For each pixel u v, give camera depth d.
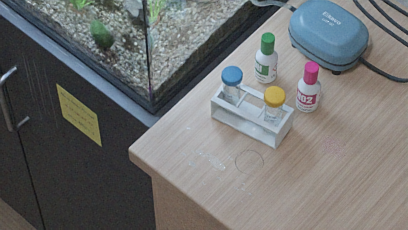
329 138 1.196
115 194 1.476
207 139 1.195
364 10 1.299
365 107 1.221
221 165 1.175
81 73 1.273
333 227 1.130
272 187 1.159
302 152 1.185
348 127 1.205
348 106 1.222
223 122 1.205
